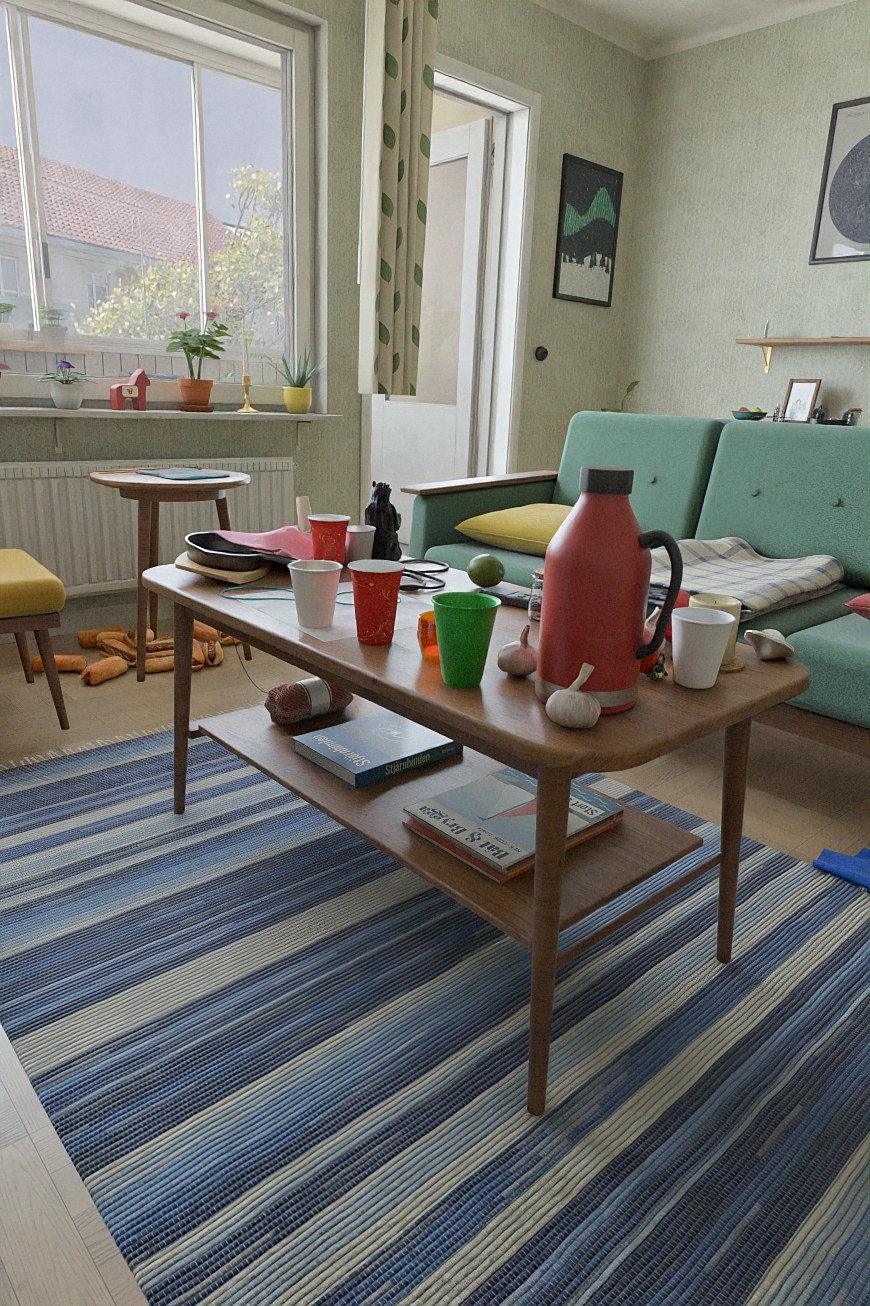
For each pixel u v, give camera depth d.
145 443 2.894
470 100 3.611
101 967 1.249
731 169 3.899
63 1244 0.853
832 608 1.891
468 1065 1.098
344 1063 1.093
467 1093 1.054
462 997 1.222
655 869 1.204
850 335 3.642
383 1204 0.906
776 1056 1.138
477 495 2.529
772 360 3.909
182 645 1.576
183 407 2.902
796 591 1.844
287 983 1.234
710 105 3.921
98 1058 1.082
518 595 1.425
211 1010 1.174
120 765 1.902
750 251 3.899
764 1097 1.069
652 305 4.315
